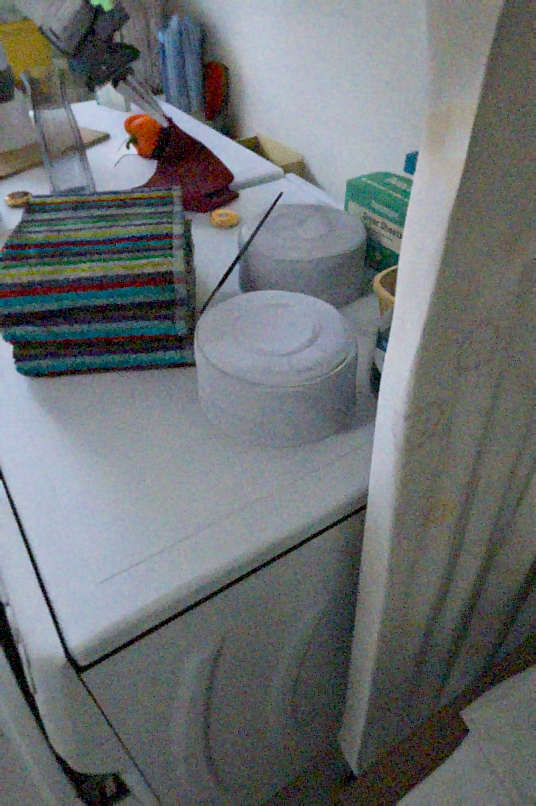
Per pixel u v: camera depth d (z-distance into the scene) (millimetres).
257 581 527
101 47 925
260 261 714
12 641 624
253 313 596
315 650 743
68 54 919
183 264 603
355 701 721
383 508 455
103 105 1414
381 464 439
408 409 373
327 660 799
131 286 588
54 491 538
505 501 584
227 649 582
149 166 1124
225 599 512
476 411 423
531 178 310
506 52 251
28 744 591
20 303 584
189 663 549
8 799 1161
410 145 986
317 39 1082
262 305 607
